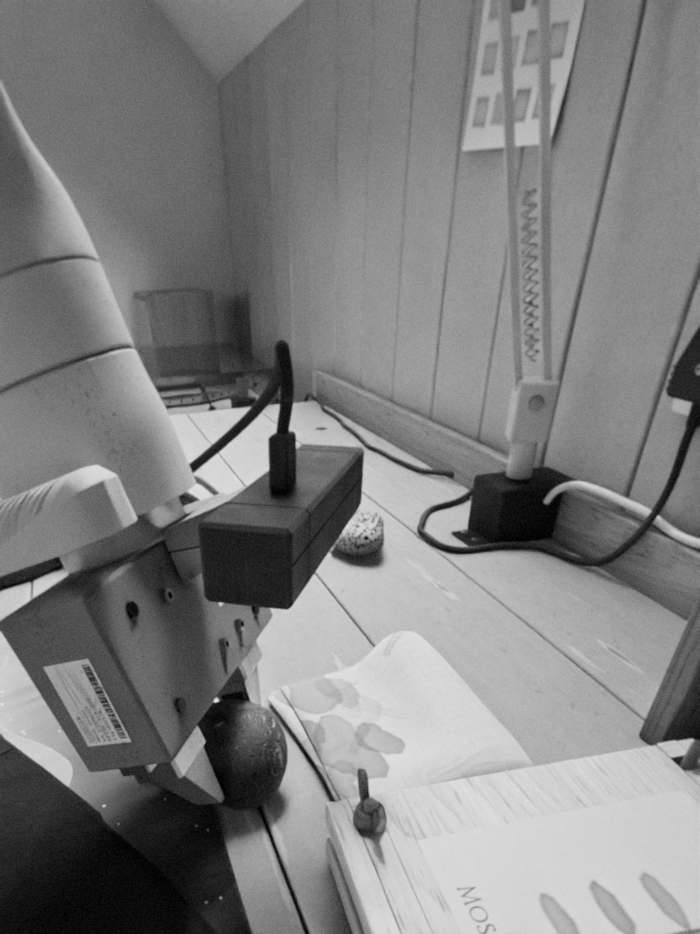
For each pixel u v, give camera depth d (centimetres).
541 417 50.9
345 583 51.7
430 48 62.5
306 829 30.8
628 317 47.3
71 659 22.0
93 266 20.5
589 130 47.0
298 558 19.0
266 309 132.1
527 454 53.2
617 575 51.0
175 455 23.5
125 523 18.9
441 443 72.5
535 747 35.0
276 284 122.4
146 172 135.6
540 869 23.8
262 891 28.1
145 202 138.7
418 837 25.3
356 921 24.9
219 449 26.6
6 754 35.2
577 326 52.2
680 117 40.3
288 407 19.5
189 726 25.3
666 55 40.3
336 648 43.8
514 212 43.5
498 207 58.1
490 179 58.4
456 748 32.3
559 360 55.0
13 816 31.4
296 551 18.7
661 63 40.7
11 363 19.7
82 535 18.4
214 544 18.6
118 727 23.4
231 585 19.3
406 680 37.0
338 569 53.9
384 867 24.1
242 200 131.2
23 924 26.5
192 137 134.3
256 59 107.0
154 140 132.9
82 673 22.3
